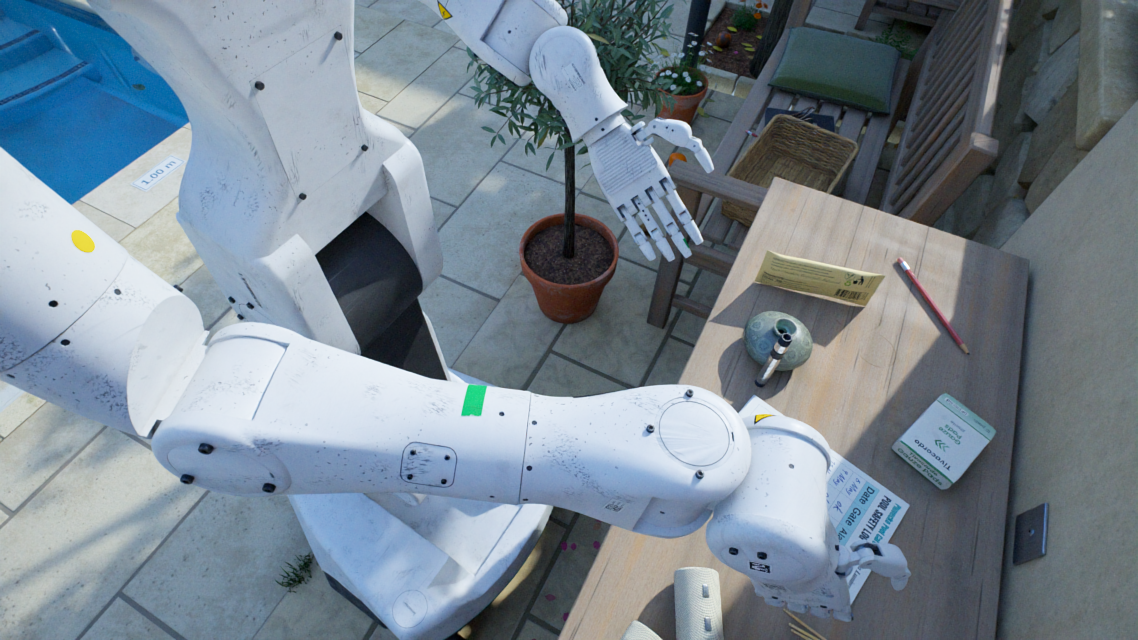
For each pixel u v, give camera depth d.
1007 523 0.689
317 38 0.419
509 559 1.193
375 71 2.717
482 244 2.111
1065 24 1.285
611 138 0.700
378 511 1.191
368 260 0.638
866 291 0.817
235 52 0.371
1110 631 0.487
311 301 0.549
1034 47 1.406
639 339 1.882
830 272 0.807
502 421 0.387
